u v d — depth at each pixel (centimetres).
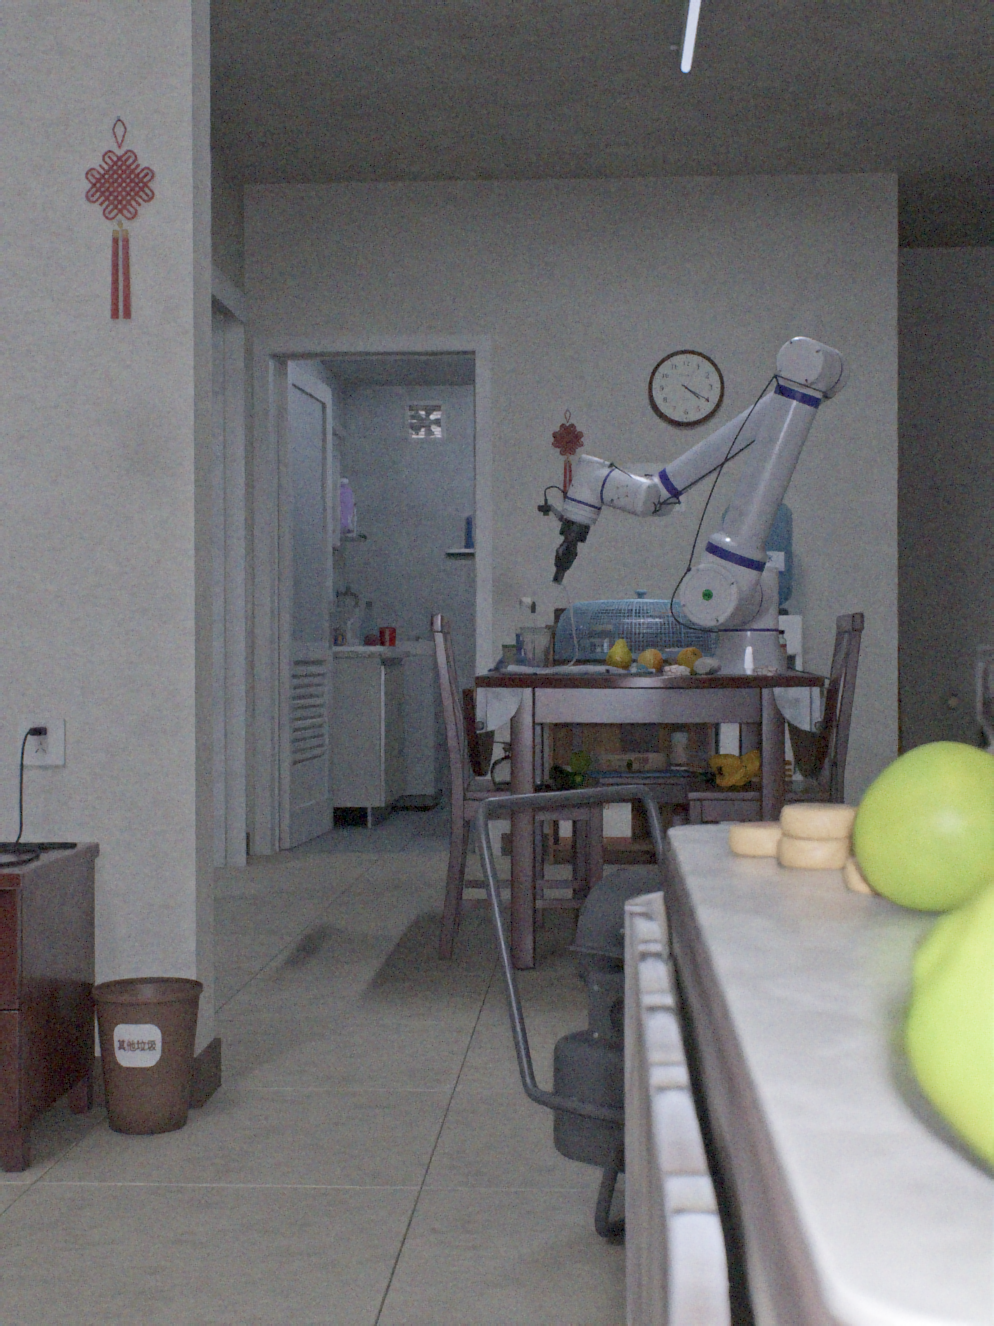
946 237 815.2
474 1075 345.7
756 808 470.2
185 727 322.4
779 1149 38.2
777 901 74.3
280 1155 291.6
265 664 718.2
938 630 836.9
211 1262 241.0
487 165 691.2
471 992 429.2
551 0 516.4
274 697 727.1
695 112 624.1
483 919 545.0
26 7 323.3
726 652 463.6
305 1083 339.7
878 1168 36.2
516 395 712.6
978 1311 28.4
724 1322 38.6
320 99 608.3
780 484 442.0
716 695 457.0
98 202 322.7
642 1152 78.6
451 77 585.2
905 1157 37.0
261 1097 329.3
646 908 102.8
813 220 705.4
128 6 322.2
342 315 716.5
